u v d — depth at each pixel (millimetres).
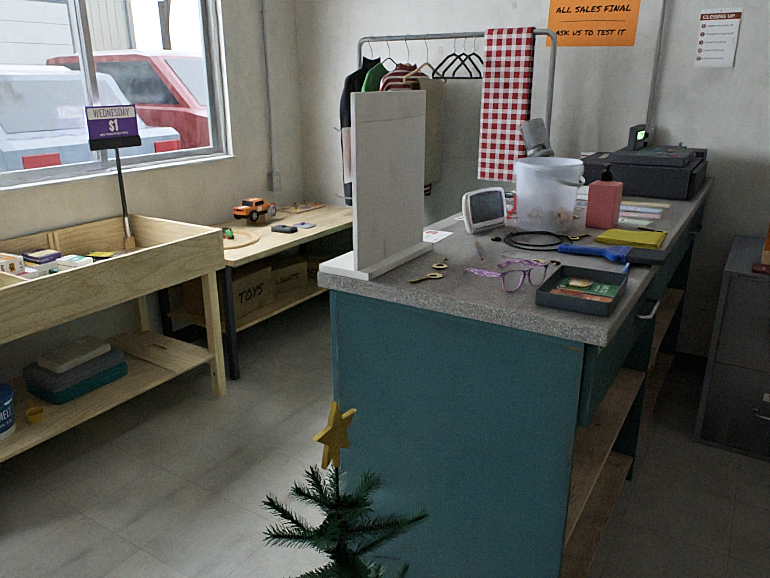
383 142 1333
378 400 1408
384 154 1345
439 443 1346
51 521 1995
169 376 2502
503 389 1222
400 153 1402
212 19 3151
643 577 1761
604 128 2874
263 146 3569
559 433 1182
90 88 2670
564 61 2888
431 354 1293
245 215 3223
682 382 2881
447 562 1429
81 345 2438
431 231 1748
